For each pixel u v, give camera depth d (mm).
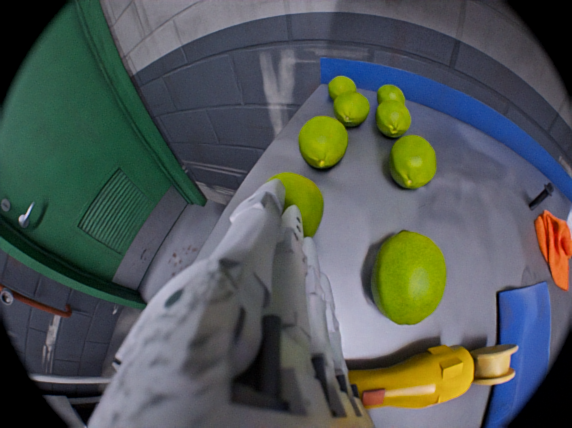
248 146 725
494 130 224
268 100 506
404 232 106
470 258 120
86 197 569
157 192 1075
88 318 478
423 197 169
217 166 944
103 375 443
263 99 508
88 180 562
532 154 161
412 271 82
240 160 826
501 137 220
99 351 488
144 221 1012
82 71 284
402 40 218
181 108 643
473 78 184
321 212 129
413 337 98
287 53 353
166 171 1060
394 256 95
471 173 181
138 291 1001
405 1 134
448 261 126
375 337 106
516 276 88
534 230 102
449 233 140
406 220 157
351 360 99
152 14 241
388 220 159
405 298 79
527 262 88
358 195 180
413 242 92
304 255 73
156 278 1059
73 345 319
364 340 106
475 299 97
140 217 986
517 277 86
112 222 775
